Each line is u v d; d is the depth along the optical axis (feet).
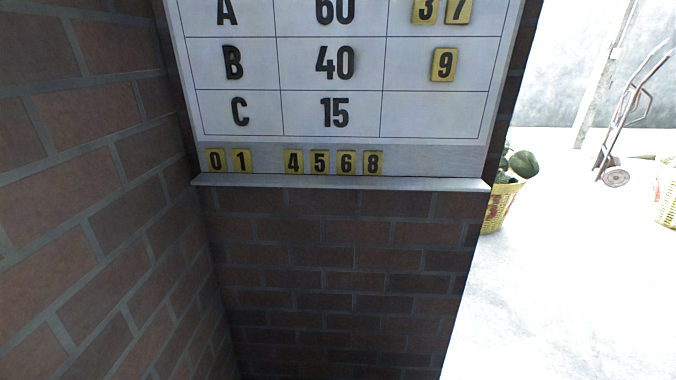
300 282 2.847
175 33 1.862
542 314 5.085
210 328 2.742
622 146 13.795
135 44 1.703
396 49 1.834
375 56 1.859
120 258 1.627
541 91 16.256
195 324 2.464
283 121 2.083
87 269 1.421
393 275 2.742
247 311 3.077
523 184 6.533
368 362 3.357
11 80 1.084
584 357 4.377
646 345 4.554
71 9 1.309
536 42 15.195
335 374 3.496
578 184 9.943
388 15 1.754
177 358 2.209
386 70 1.893
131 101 1.682
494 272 6.039
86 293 1.419
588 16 14.561
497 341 4.617
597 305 5.263
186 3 1.783
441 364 3.301
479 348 4.509
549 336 4.696
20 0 1.107
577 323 4.918
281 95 2.001
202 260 2.559
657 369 4.213
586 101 12.626
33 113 1.162
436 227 2.474
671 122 16.625
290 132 2.117
